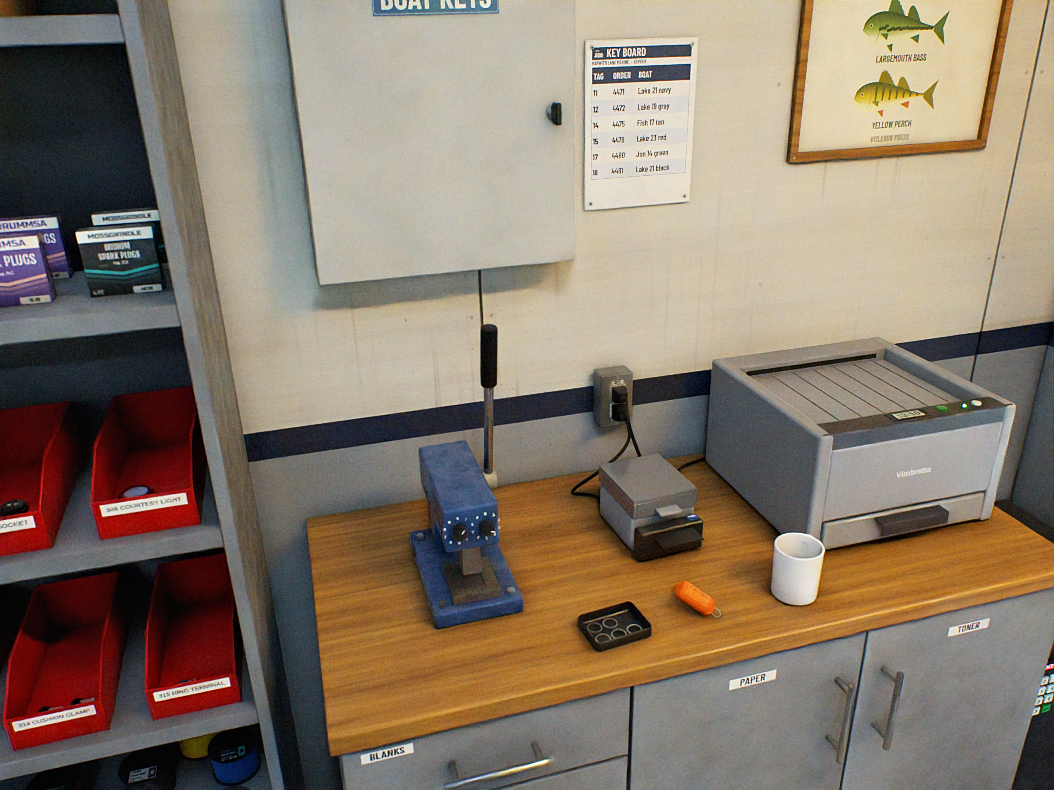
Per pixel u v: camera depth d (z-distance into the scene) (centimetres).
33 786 156.6
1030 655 156.2
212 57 134.2
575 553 155.7
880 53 166.0
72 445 136.9
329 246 140.8
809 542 142.4
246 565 130.7
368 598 144.9
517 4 134.6
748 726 141.6
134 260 111.5
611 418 175.7
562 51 139.3
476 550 138.5
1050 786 204.7
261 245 147.2
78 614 154.0
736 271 175.9
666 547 147.5
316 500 168.9
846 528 151.2
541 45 138.0
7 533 115.8
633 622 137.2
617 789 138.5
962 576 146.6
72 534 121.5
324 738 192.4
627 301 171.5
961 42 170.1
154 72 102.1
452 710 120.9
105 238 109.5
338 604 143.6
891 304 190.5
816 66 163.3
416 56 133.3
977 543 155.6
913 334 195.6
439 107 137.3
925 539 157.2
